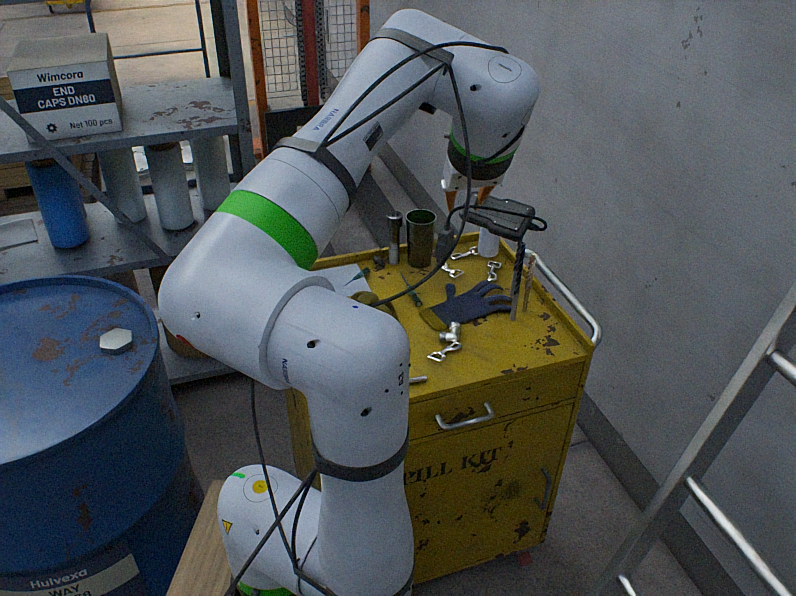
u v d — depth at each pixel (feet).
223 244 2.231
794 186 4.278
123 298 4.835
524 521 5.614
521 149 7.752
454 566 5.660
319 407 2.065
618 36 5.696
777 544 4.972
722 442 3.611
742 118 4.584
